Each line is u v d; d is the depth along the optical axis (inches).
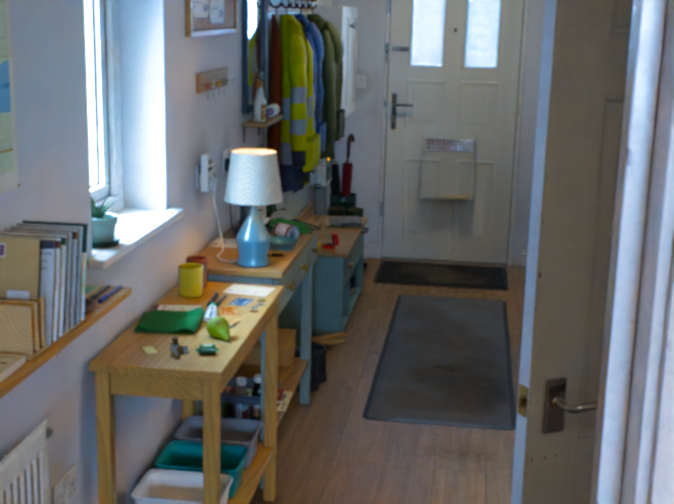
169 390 106.60
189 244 144.89
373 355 203.70
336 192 273.95
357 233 225.67
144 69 129.23
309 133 204.39
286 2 202.67
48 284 82.86
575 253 73.52
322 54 213.36
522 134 270.61
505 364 199.78
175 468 124.55
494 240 277.99
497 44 266.69
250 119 178.28
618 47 71.18
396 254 282.46
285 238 154.02
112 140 128.94
